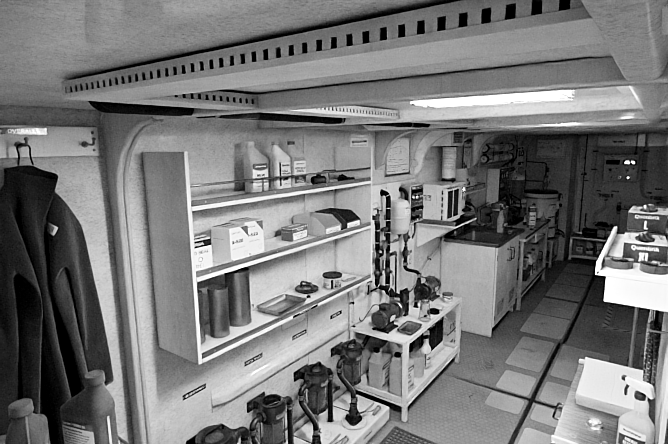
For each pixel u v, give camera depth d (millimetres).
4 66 706
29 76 809
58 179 1492
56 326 1509
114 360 1712
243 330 1981
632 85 690
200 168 1954
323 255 2760
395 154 3387
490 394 3221
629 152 6547
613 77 673
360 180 2526
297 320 2604
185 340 1737
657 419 1594
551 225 6405
